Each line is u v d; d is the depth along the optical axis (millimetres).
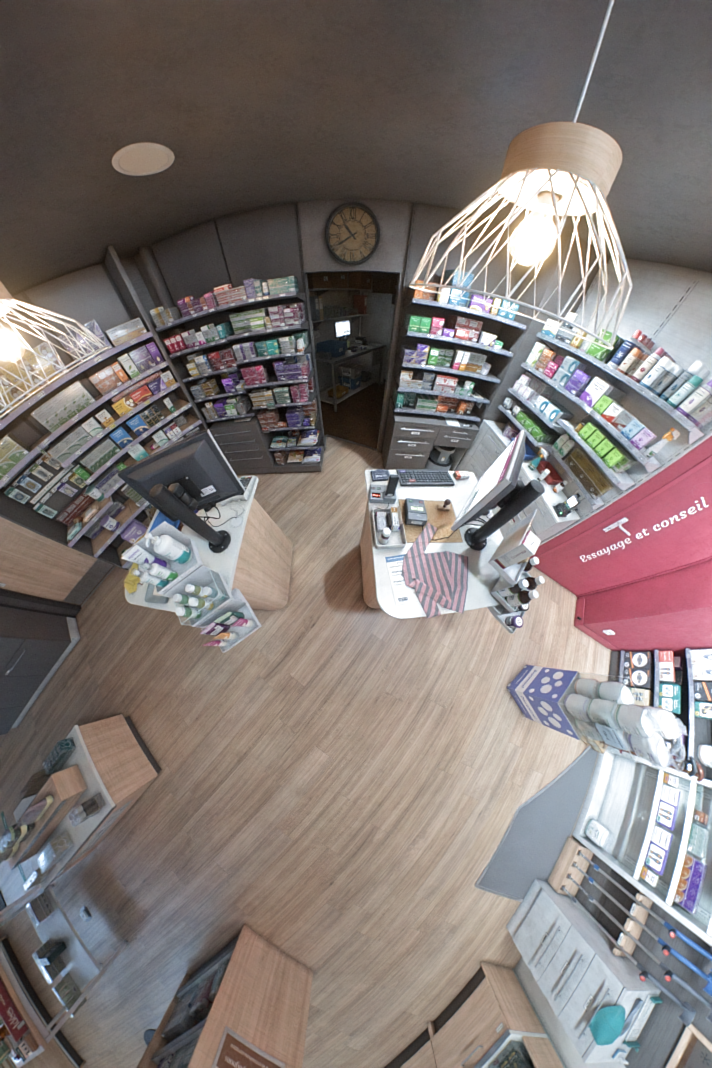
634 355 414
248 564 980
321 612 1611
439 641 1460
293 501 2218
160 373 1161
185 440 535
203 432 550
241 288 809
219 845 524
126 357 848
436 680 1296
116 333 704
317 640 1489
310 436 2184
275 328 1080
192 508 643
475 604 696
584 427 805
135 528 1567
